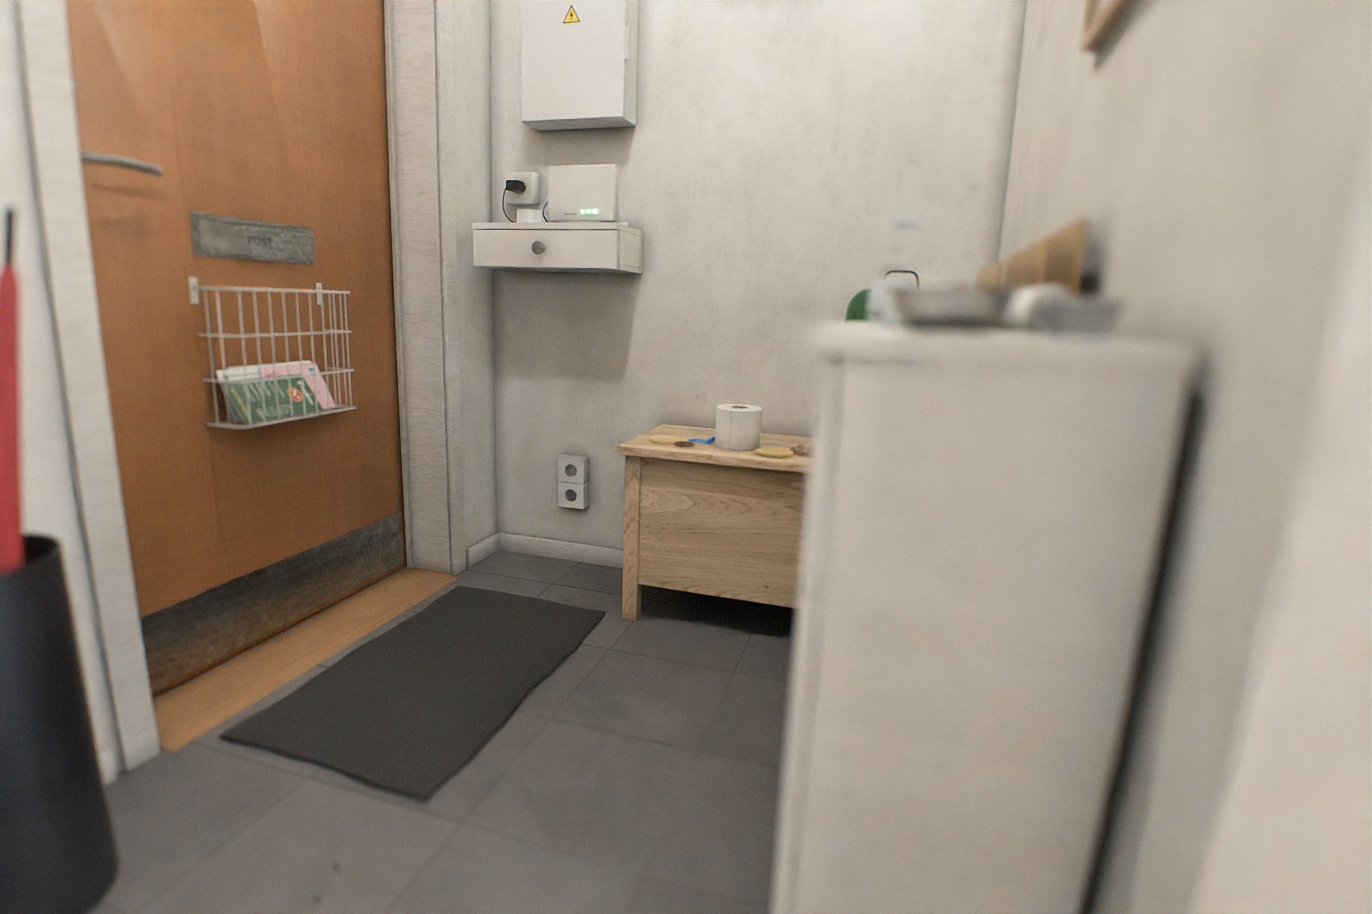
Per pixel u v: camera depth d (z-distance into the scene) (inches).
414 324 73.85
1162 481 21.13
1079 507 21.97
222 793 42.90
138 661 44.37
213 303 53.59
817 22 66.34
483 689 55.77
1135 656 23.70
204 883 36.10
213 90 51.60
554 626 67.24
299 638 62.26
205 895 35.36
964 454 22.69
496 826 41.44
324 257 63.89
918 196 66.79
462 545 79.95
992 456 22.45
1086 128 36.89
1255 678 16.30
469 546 82.24
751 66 68.86
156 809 41.16
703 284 74.54
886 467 23.50
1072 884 24.38
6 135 35.06
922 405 22.78
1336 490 15.09
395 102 69.52
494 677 57.68
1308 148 15.99
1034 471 22.16
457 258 74.52
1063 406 21.55
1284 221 16.83
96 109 43.93
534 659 60.61
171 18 47.87
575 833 41.18
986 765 24.47
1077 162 38.28
